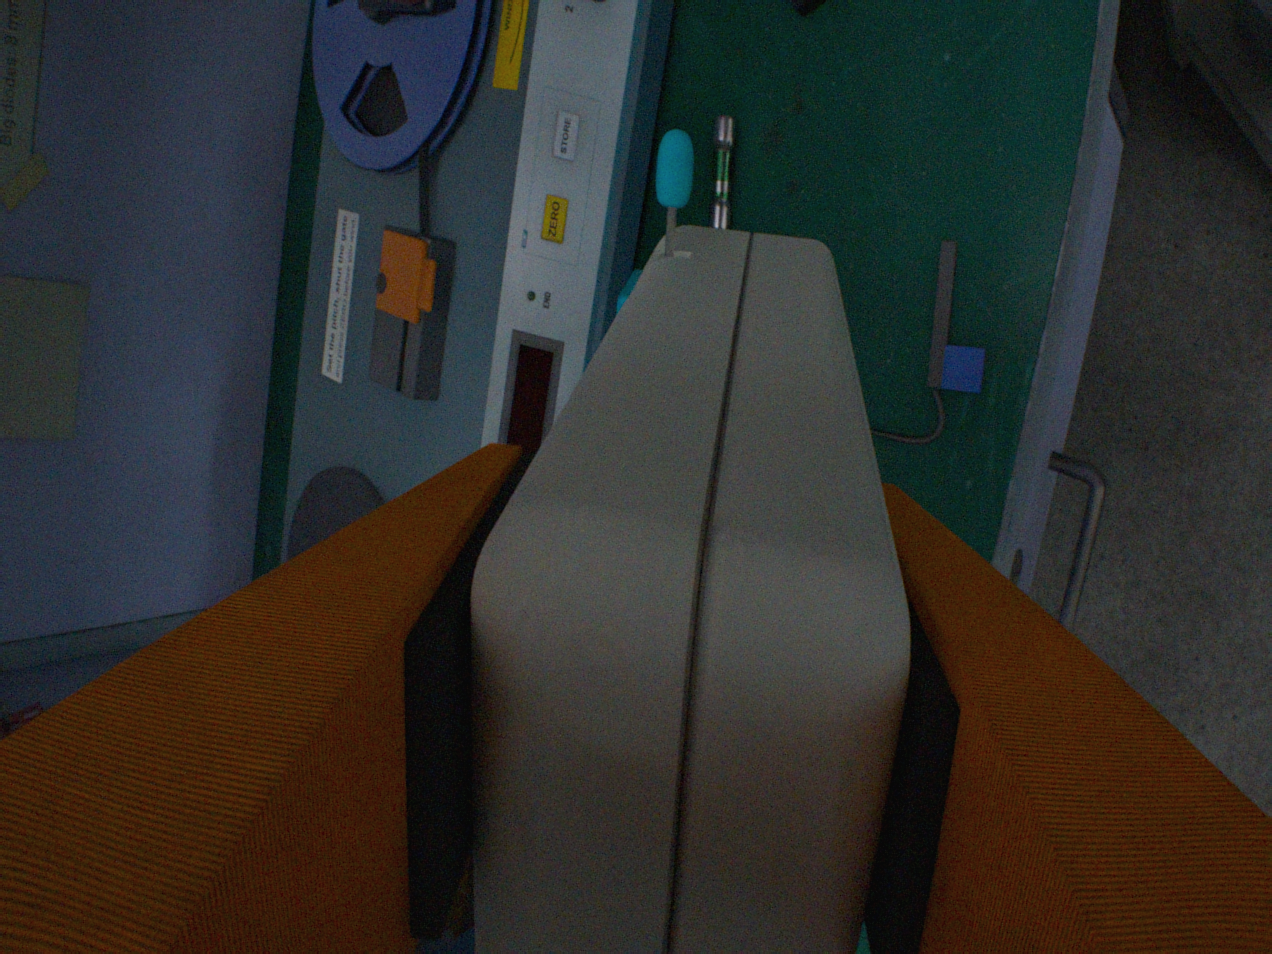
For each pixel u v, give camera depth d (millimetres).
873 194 453
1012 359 413
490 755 52
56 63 591
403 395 547
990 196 417
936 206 433
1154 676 1054
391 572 52
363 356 605
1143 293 1050
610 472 55
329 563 53
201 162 719
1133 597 1069
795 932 51
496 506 67
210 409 778
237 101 732
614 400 65
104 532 717
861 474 58
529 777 51
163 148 688
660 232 537
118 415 707
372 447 602
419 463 572
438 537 58
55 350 646
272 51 747
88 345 672
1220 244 985
